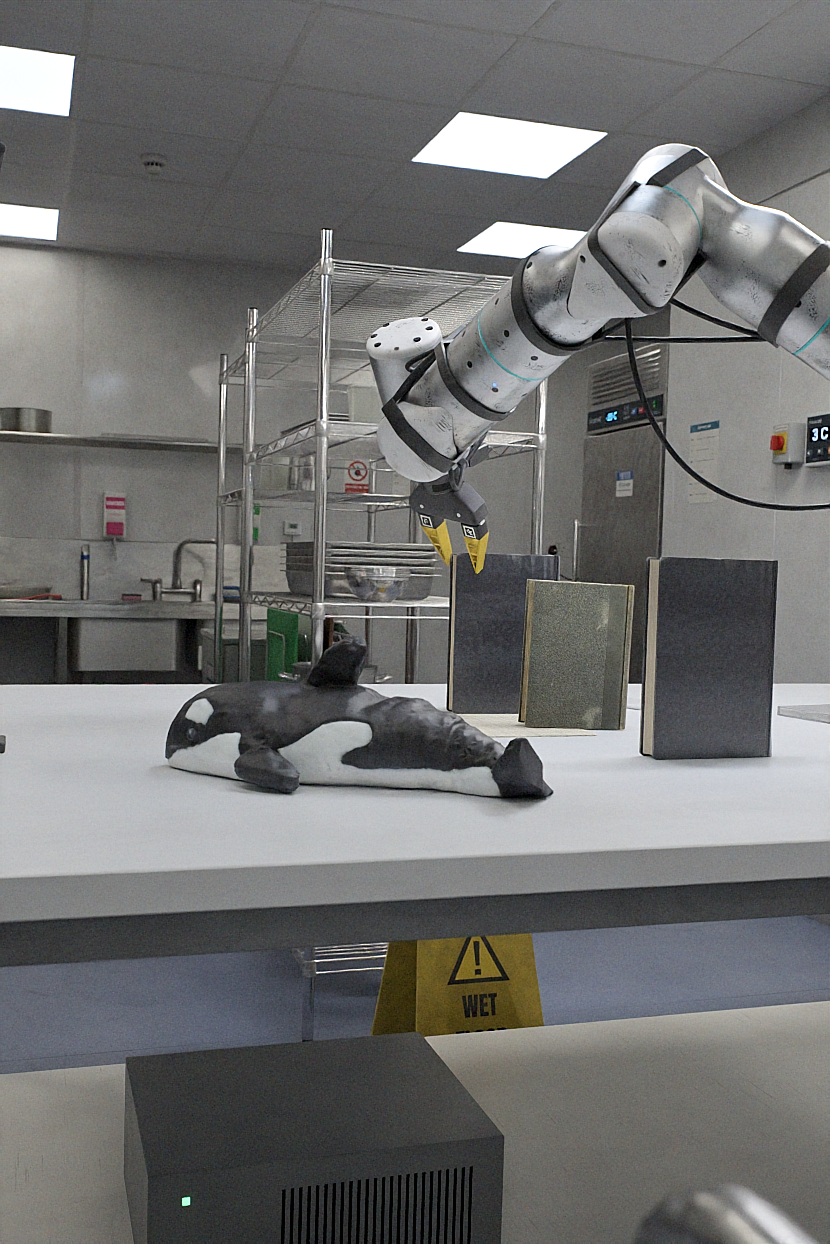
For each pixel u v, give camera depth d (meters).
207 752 1.246
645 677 1.473
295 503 6.623
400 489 6.786
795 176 4.113
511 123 4.301
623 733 1.678
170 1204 1.410
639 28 3.513
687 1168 1.809
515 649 1.841
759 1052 2.256
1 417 5.948
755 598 1.478
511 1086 2.077
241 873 0.894
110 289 6.280
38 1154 1.796
